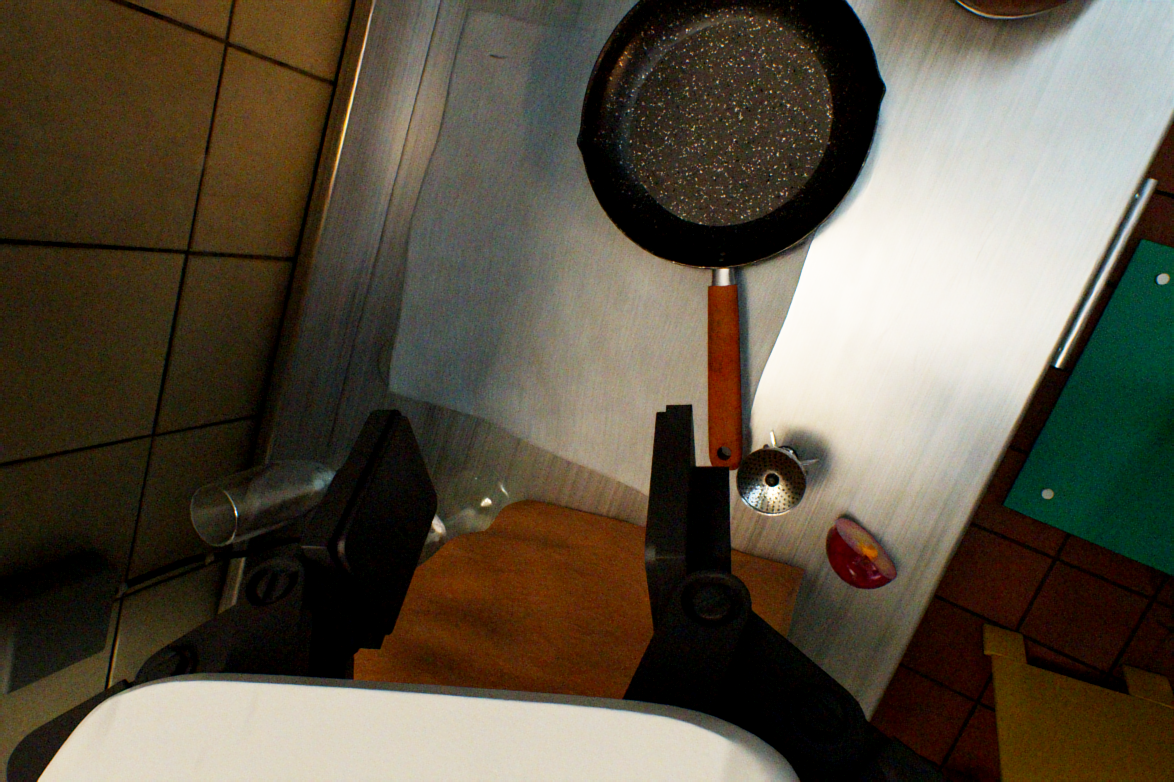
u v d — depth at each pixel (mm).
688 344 645
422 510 174
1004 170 541
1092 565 1307
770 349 619
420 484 173
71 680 650
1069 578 1323
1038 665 1358
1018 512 1341
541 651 450
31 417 524
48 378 524
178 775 94
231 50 552
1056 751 1130
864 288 586
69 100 466
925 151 559
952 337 567
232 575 767
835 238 590
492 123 692
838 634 626
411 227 737
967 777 1409
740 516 646
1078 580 1318
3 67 428
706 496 142
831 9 550
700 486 144
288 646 124
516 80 677
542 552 588
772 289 612
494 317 715
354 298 752
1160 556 1254
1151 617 1282
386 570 155
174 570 711
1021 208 539
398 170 737
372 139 686
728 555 131
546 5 659
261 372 711
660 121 624
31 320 498
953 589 1398
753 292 619
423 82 715
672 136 622
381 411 164
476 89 694
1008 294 549
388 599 156
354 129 661
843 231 587
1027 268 542
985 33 535
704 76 607
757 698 111
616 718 91
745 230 605
